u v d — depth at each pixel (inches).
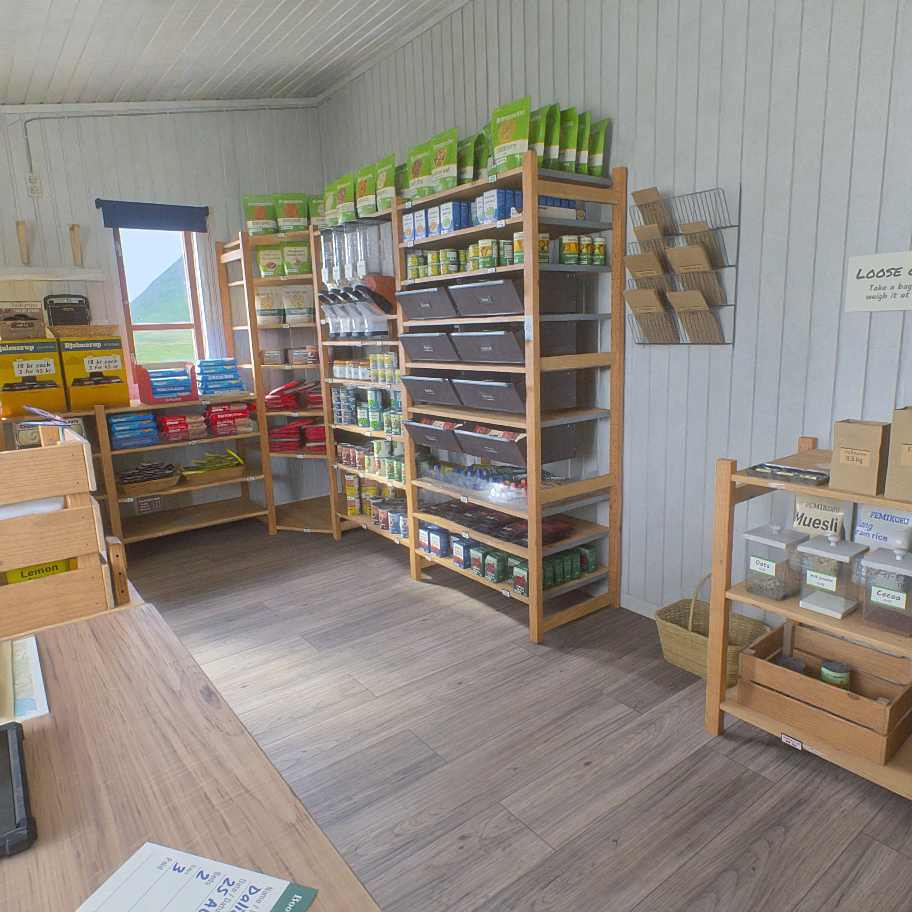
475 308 99.25
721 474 70.17
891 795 65.47
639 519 105.27
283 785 21.48
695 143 88.16
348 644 101.19
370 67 146.25
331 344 139.14
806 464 72.54
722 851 59.41
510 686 87.75
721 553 71.60
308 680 91.19
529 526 96.54
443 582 124.24
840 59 72.96
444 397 109.08
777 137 79.56
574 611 104.18
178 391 142.65
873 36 70.16
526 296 89.83
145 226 146.18
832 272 76.89
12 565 32.84
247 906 16.96
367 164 154.15
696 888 55.67
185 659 30.09
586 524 111.61
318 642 102.21
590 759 72.55
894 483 57.77
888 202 71.34
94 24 102.70
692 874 57.08
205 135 153.84
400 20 126.51
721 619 72.85
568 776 69.97
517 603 113.67
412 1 117.61
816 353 79.69
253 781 21.72
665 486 100.49
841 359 77.78
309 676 92.24
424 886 56.90
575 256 96.11
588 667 91.81
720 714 75.23
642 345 99.80
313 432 153.63
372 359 127.45
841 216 75.24
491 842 61.45
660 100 91.27
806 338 80.37
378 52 142.34
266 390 170.98
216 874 18.01
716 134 85.59
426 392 112.46
